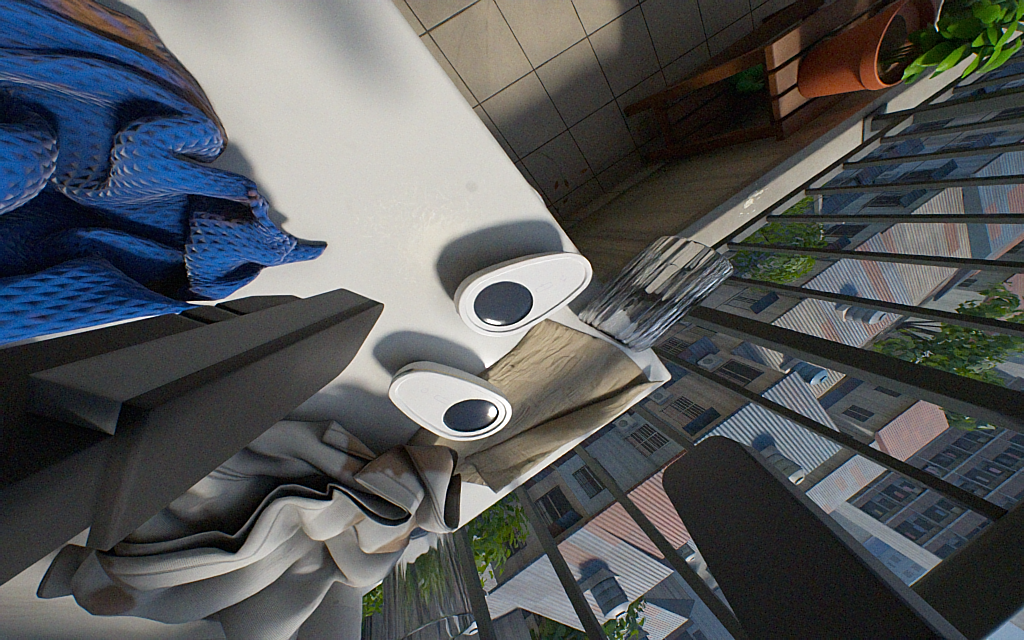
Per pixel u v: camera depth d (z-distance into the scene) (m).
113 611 0.169
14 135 0.095
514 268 0.184
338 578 0.235
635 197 0.950
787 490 0.051
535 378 0.277
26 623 0.209
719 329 0.472
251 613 0.200
